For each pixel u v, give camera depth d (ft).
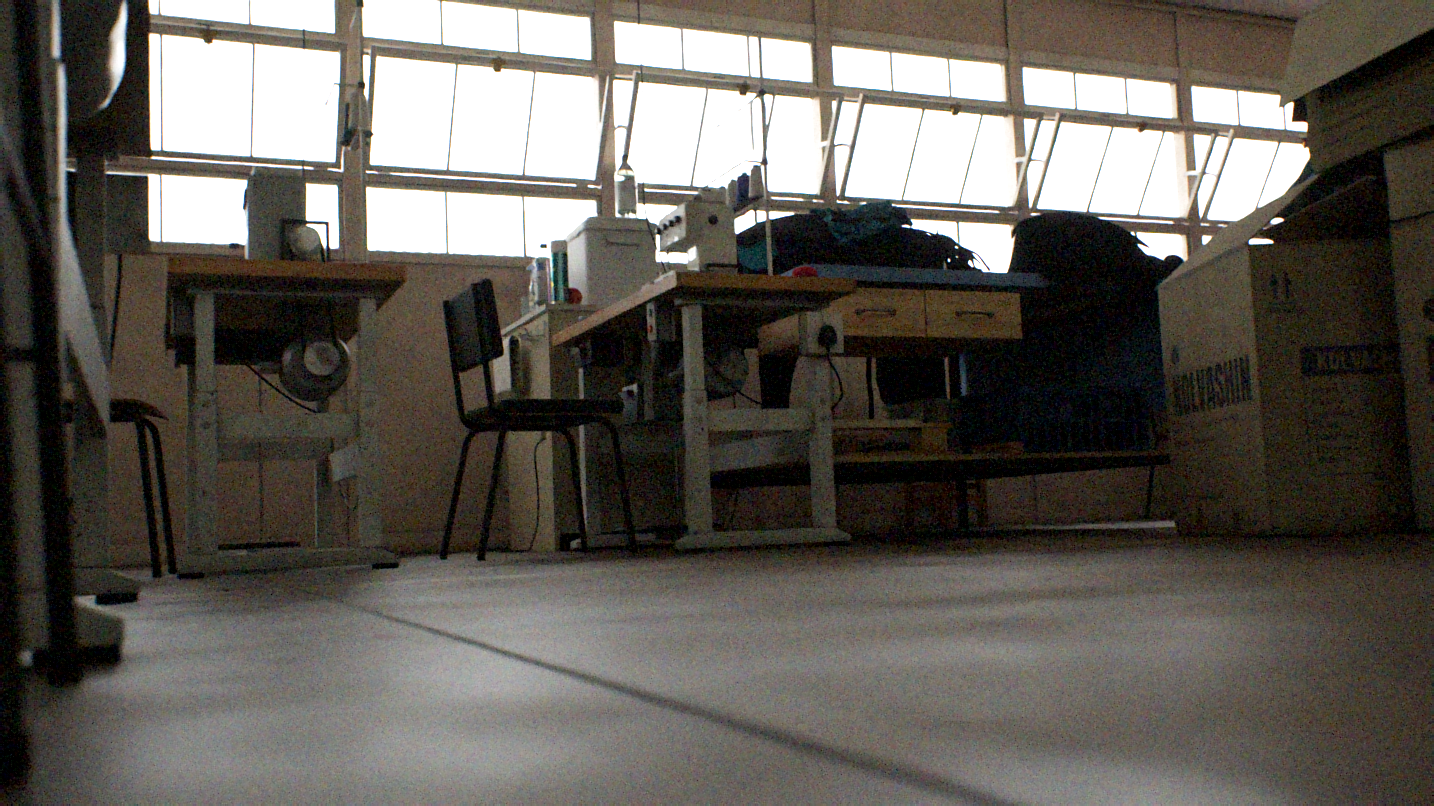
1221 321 10.008
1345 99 9.476
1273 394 9.387
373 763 1.566
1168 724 1.613
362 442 10.825
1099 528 15.879
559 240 15.609
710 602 4.405
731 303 12.052
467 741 1.699
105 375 6.194
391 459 19.095
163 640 3.732
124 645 3.609
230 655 3.142
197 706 2.189
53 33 3.208
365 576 8.838
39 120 2.670
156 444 12.161
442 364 19.515
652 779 1.394
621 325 13.715
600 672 2.433
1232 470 9.915
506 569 9.068
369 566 11.691
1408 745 1.424
